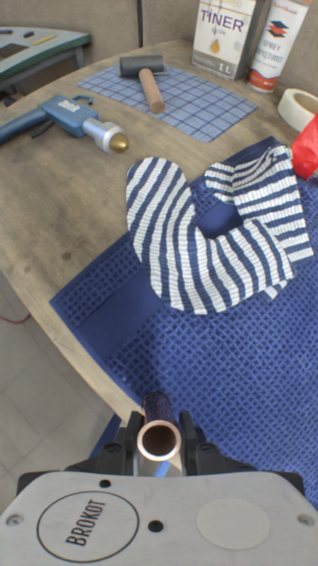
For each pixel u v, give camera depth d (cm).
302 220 21.9
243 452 17.4
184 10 32.8
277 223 22.7
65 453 87.4
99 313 20.4
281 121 30.3
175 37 41.4
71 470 7.6
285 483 5.4
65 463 85.9
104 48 57.9
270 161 20.0
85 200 24.0
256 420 18.2
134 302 20.8
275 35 21.6
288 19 18.1
